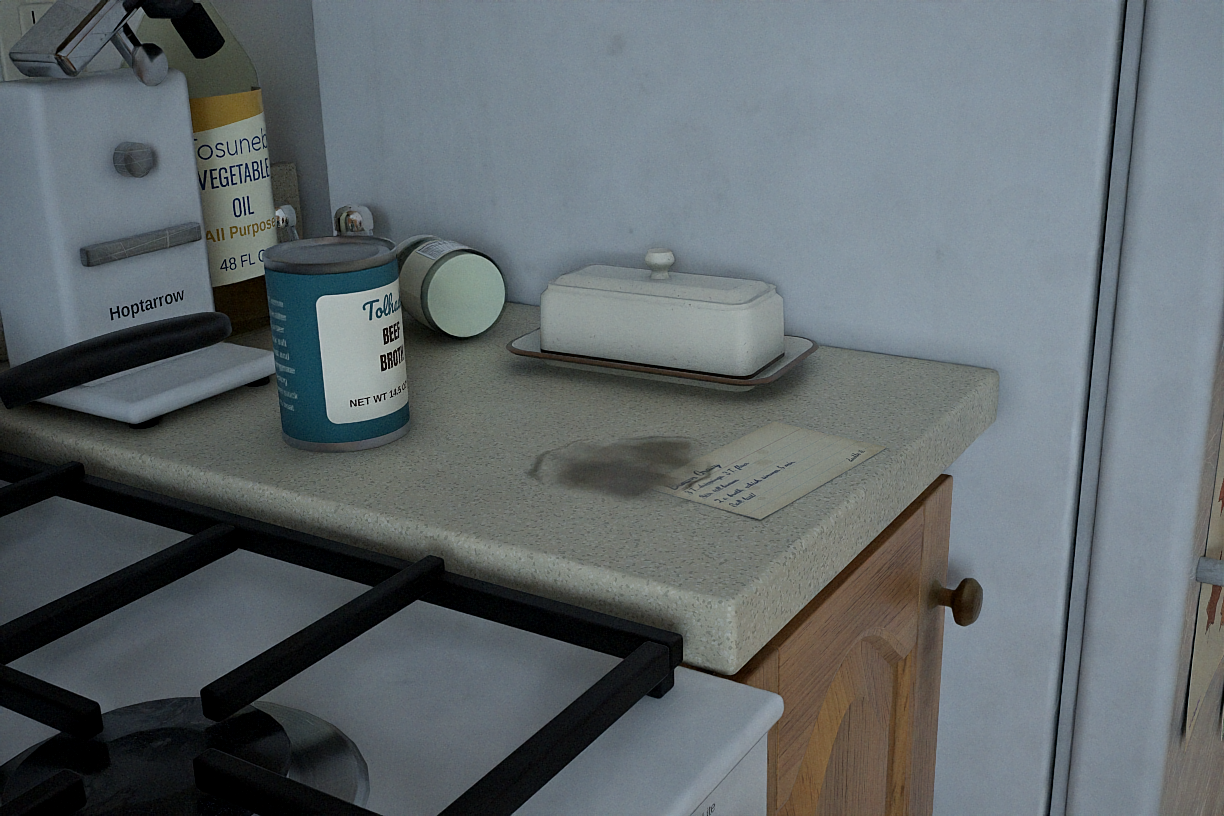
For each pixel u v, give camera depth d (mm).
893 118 897
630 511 691
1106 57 817
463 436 803
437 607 666
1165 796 968
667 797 513
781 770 713
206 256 912
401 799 516
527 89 1044
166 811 479
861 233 933
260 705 577
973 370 900
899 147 901
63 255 818
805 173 942
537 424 820
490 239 1105
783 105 936
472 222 1110
